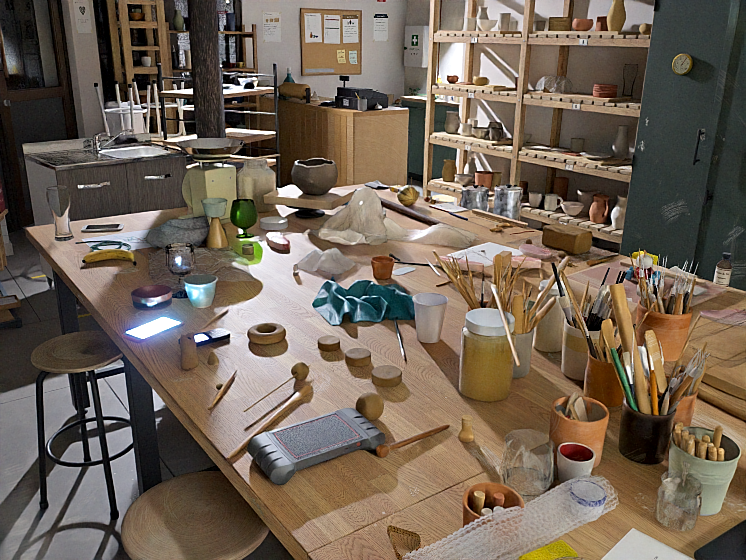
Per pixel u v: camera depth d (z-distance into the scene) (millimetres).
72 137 6114
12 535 2209
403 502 1140
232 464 1234
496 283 1601
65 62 5934
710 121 3225
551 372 1591
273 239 2509
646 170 3543
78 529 2240
